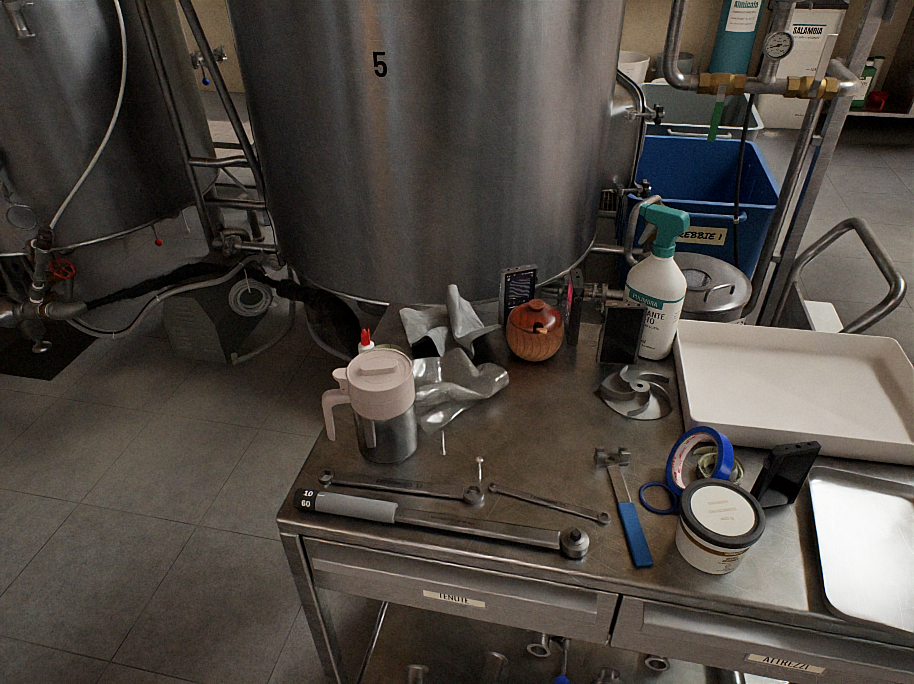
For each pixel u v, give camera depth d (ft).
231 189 12.191
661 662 4.313
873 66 13.869
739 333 3.473
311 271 6.348
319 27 4.674
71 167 6.735
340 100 4.964
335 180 5.442
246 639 5.066
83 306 6.992
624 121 6.414
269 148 5.840
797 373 3.321
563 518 2.628
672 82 5.197
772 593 2.343
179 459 6.628
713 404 3.145
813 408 3.108
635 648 2.672
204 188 8.272
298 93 5.114
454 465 2.871
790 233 6.593
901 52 13.713
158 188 7.519
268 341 8.252
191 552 5.722
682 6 4.866
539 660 4.372
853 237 10.189
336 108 5.020
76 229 7.077
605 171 6.717
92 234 7.191
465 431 3.042
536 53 4.851
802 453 2.446
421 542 2.552
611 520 2.616
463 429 3.053
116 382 7.648
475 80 4.802
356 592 2.898
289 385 7.542
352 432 3.051
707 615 2.405
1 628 5.180
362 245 5.753
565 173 5.715
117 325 8.609
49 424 7.087
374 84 4.810
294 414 7.140
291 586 5.432
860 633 2.269
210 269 7.620
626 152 6.615
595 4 4.987
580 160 5.800
